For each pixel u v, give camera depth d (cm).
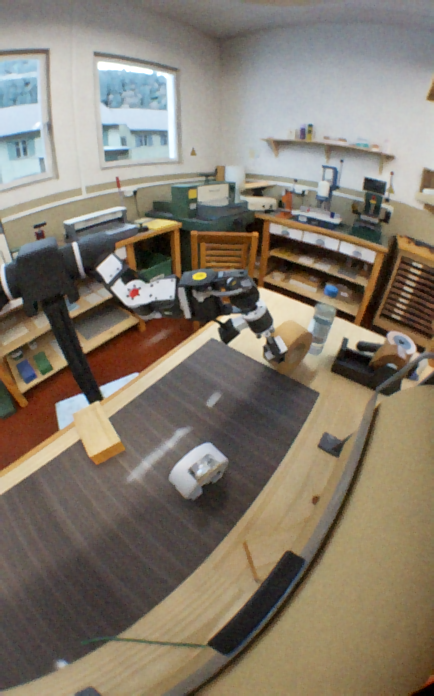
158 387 58.6
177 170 249.9
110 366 184.7
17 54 81.7
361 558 10.4
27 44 77.8
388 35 80.3
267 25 140.1
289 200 222.6
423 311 162.6
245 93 219.5
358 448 22.9
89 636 13.4
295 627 7.5
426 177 142.1
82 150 163.5
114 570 24.6
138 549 28.2
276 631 8.0
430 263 143.0
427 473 13.0
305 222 209.7
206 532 31.2
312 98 178.1
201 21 143.1
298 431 46.8
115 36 118.1
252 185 260.0
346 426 46.2
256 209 249.8
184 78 192.1
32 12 59.2
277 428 48.0
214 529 31.6
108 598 20.1
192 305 48.4
